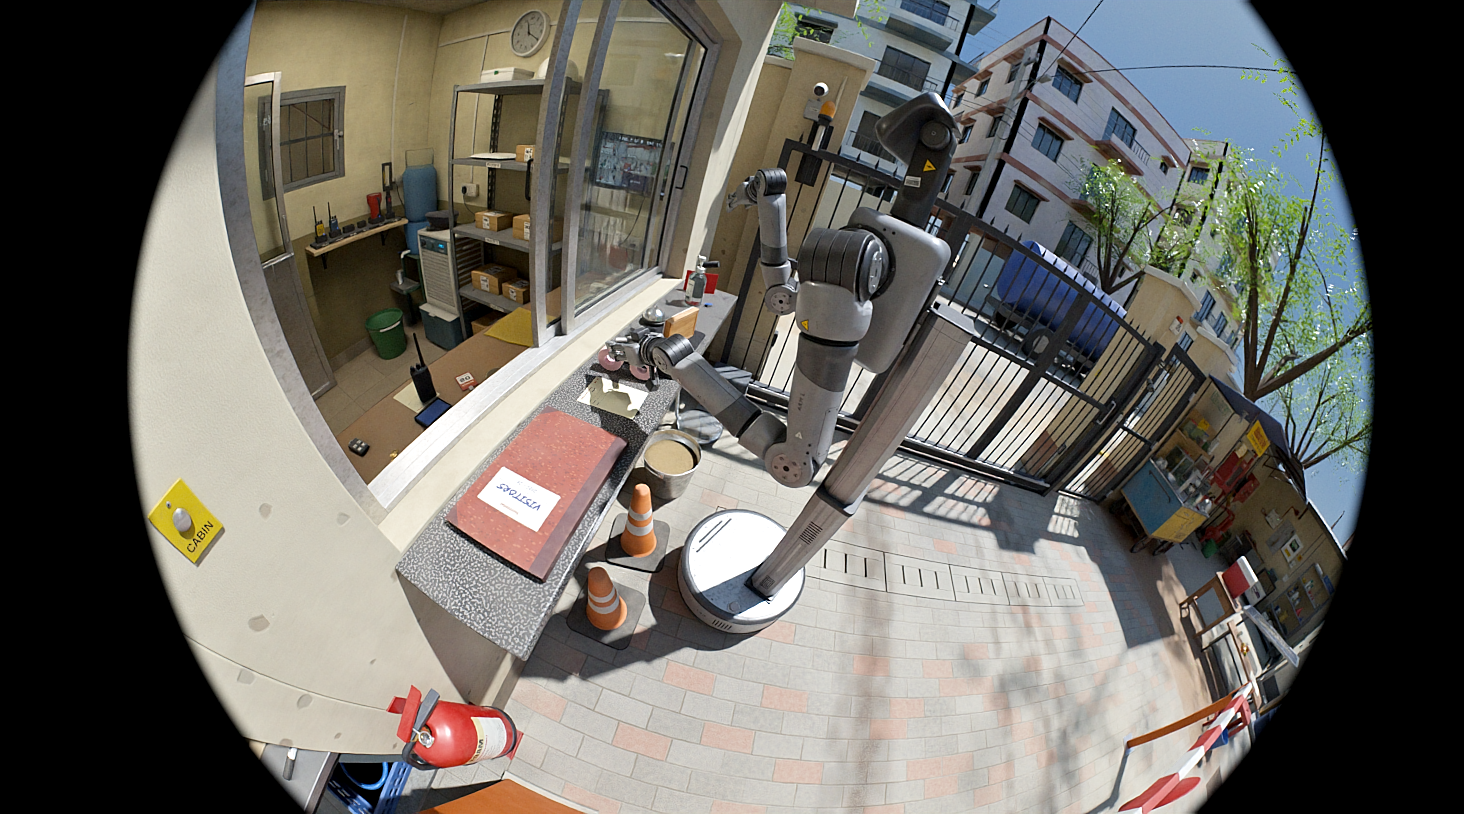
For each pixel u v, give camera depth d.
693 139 1.135
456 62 1.171
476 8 0.961
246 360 0.094
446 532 0.398
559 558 0.452
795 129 1.619
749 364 2.494
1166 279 1.465
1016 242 1.573
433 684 0.358
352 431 0.585
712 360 2.535
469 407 0.584
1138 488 2.163
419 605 0.360
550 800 0.437
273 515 0.120
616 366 0.857
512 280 1.809
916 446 2.479
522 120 1.409
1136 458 2.233
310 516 0.172
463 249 1.660
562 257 0.761
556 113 0.516
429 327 1.836
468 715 0.331
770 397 2.481
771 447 0.563
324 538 0.189
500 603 0.357
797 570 0.986
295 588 0.128
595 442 0.643
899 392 0.617
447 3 0.812
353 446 0.547
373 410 0.669
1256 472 1.742
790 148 1.596
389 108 1.048
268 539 0.107
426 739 0.203
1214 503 2.172
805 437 0.517
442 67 1.180
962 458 2.426
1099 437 2.049
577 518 0.502
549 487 0.528
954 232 1.646
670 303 1.284
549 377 0.763
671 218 1.321
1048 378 1.949
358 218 1.220
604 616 0.982
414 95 1.169
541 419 0.641
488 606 0.345
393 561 0.310
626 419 0.747
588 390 0.782
